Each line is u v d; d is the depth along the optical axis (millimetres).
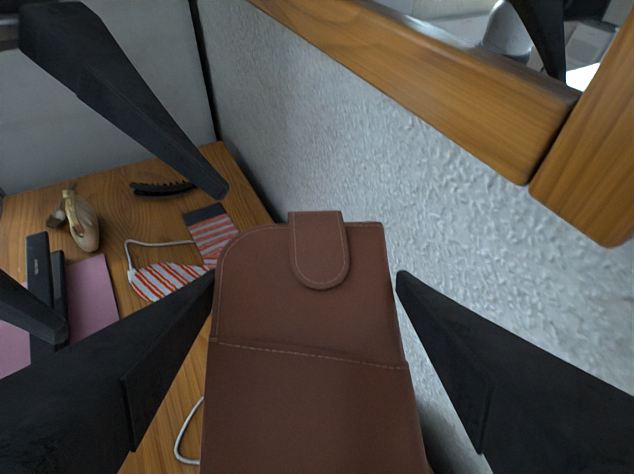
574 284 180
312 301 153
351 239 170
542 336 210
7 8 156
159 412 388
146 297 489
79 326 453
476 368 84
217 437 118
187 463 355
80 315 465
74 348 87
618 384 176
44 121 674
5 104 625
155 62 700
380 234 173
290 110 443
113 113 168
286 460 118
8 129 653
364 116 301
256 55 485
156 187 630
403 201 292
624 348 167
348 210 391
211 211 612
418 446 127
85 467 64
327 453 120
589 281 172
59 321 102
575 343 191
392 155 285
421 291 134
